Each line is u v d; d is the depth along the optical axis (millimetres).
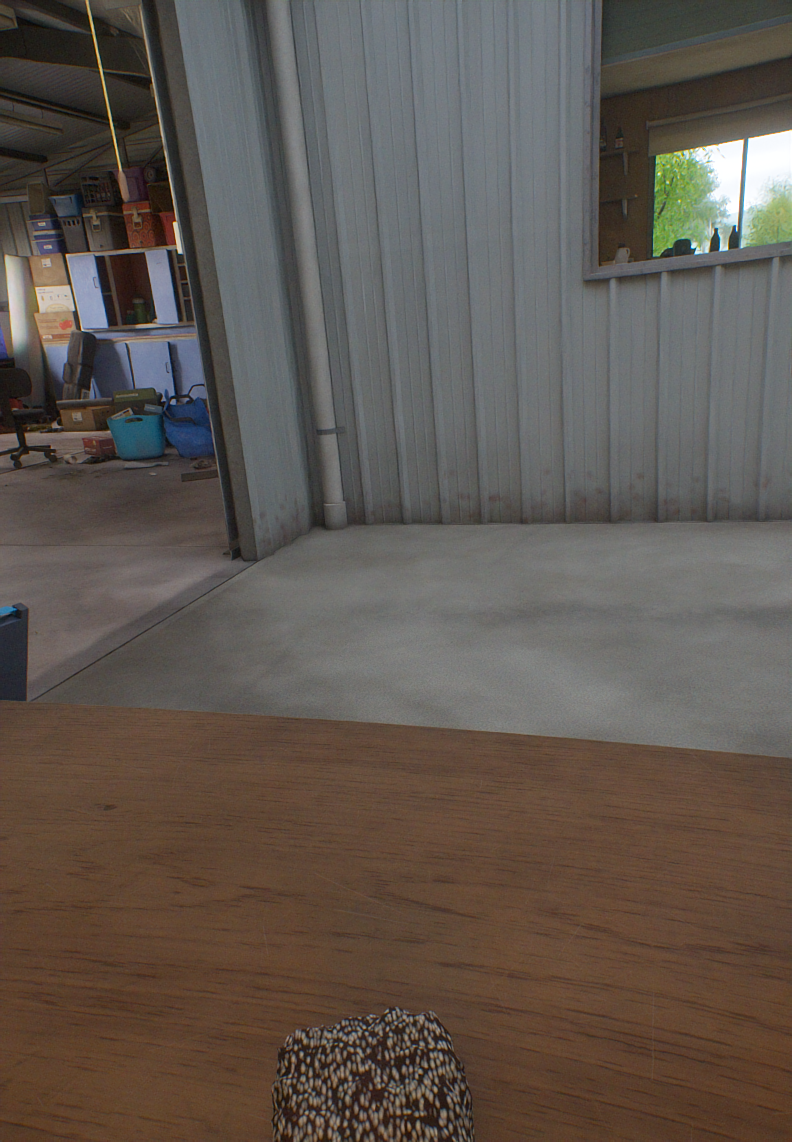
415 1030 309
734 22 3552
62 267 10254
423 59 3797
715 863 457
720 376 3778
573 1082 345
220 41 3657
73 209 9992
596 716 2285
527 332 3963
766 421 3750
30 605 3634
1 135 9604
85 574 4008
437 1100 284
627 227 8690
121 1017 396
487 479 4207
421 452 4275
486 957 407
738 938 409
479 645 2801
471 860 473
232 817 533
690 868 455
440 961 407
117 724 670
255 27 3950
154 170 9553
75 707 707
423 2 3743
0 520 5282
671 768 544
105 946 439
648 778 535
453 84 3786
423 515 4365
